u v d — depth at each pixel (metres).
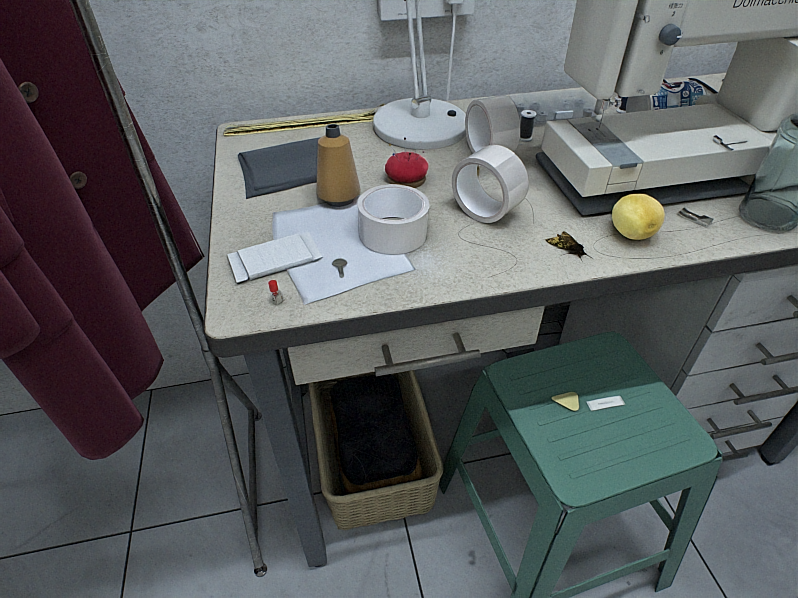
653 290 1.058
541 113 0.984
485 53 1.067
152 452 1.350
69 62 0.708
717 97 0.845
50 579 1.133
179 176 1.101
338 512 1.130
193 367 1.471
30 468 1.320
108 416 0.707
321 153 0.739
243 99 1.026
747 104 0.789
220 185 0.836
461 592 1.108
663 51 0.655
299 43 0.982
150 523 1.218
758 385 1.084
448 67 1.070
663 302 1.033
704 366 0.990
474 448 1.351
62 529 1.210
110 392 0.693
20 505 1.251
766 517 1.218
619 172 0.716
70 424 0.680
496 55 1.075
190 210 1.157
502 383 0.926
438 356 0.685
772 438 1.276
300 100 1.051
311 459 1.332
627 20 0.620
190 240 0.993
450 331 0.713
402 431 1.238
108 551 1.174
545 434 0.852
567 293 0.676
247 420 1.417
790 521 1.211
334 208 0.784
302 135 0.956
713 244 0.719
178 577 1.134
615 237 0.731
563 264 0.690
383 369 0.671
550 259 0.698
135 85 0.970
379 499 1.121
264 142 0.938
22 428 1.404
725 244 0.718
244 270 0.678
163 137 1.042
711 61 1.187
